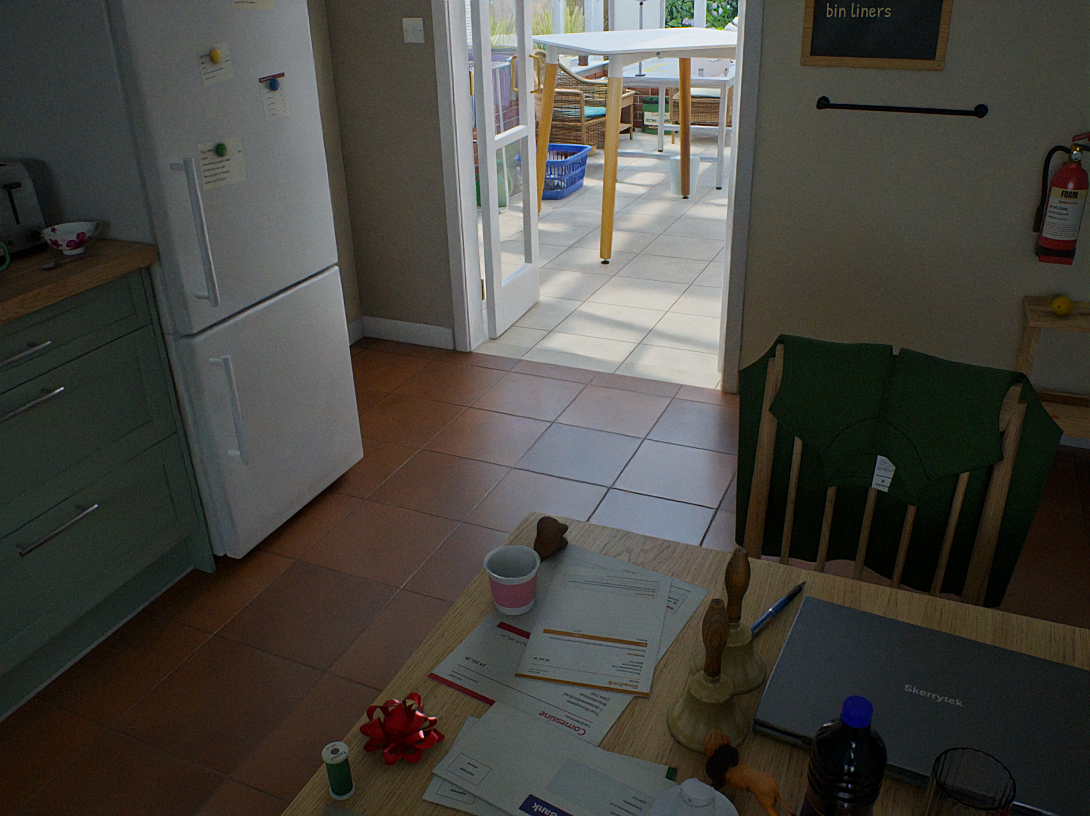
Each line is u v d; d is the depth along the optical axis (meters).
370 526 2.595
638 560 1.174
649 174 6.641
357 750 0.899
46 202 2.113
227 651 2.130
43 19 1.879
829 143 2.825
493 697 0.960
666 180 6.452
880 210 2.848
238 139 2.135
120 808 1.724
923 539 1.504
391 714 0.910
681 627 1.053
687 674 0.985
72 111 1.956
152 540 2.191
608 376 3.475
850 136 2.791
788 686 0.937
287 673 2.060
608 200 4.606
